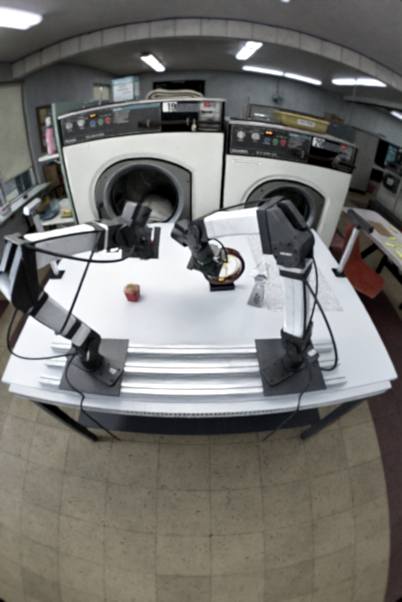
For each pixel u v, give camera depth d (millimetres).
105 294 932
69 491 995
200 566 720
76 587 460
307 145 1107
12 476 958
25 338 756
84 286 964
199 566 720
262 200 519
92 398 628
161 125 1058
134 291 863
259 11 1095
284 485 1092
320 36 1369
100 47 1619
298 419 1195
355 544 675
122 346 719
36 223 804
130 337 788
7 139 2108
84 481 1065
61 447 1202
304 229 468
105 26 1326
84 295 926
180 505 1022
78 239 442
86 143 1088
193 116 1026
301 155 1118
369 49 1178
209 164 1229
